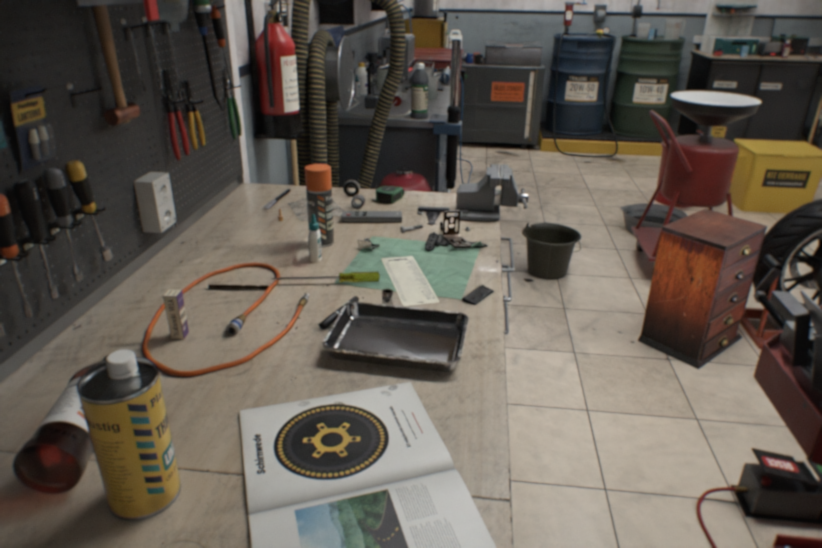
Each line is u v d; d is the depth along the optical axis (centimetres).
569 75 570.9
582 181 506.1
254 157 215.5
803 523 187.5
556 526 185.3
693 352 263.3
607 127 625.8
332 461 85.2
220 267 143.2
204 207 173.8
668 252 259.9
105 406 68.7
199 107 166.1
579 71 565.2
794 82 556.1
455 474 83.4
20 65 101.1
